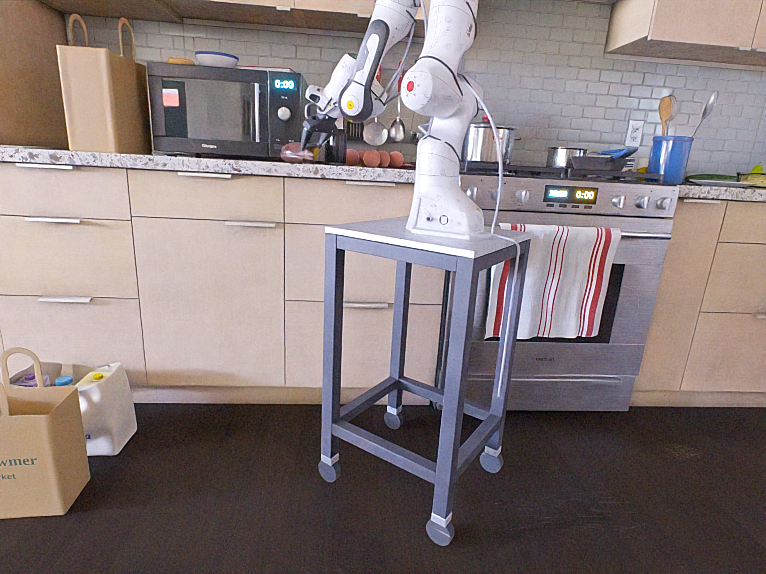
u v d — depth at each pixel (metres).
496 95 2.003
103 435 1.381
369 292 1.574
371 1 1.578
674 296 1.675
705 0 1.666
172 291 1.517
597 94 2.038
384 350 1.639
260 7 1.641
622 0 1.869
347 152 1.584
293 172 1.417
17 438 1.091
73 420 1.201
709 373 1.779
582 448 1.570
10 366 1.544
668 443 1.629
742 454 1.589
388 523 1.198
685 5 1.665
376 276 1.561
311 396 1.743
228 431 1.551
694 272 1.655
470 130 1.740
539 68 1.986
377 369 1.658
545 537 1.181
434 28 1.020
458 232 1.087
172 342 1.566
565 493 1.347
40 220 1.403
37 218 1.401
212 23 1.845
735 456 1.575
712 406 1.908
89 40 1.818
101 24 1.807
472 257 0.927
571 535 1.193
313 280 1.546
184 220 1.457
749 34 1.711
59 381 1.371
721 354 1.760
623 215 1.518
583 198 1.485
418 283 1.580
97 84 1.336
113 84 1.353
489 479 1.388
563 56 1.981
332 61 1.913
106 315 1.523
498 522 1.222
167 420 1.594
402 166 1.773
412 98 1.012
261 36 1.864
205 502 1.233
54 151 1.345
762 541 1.209
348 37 1.892
